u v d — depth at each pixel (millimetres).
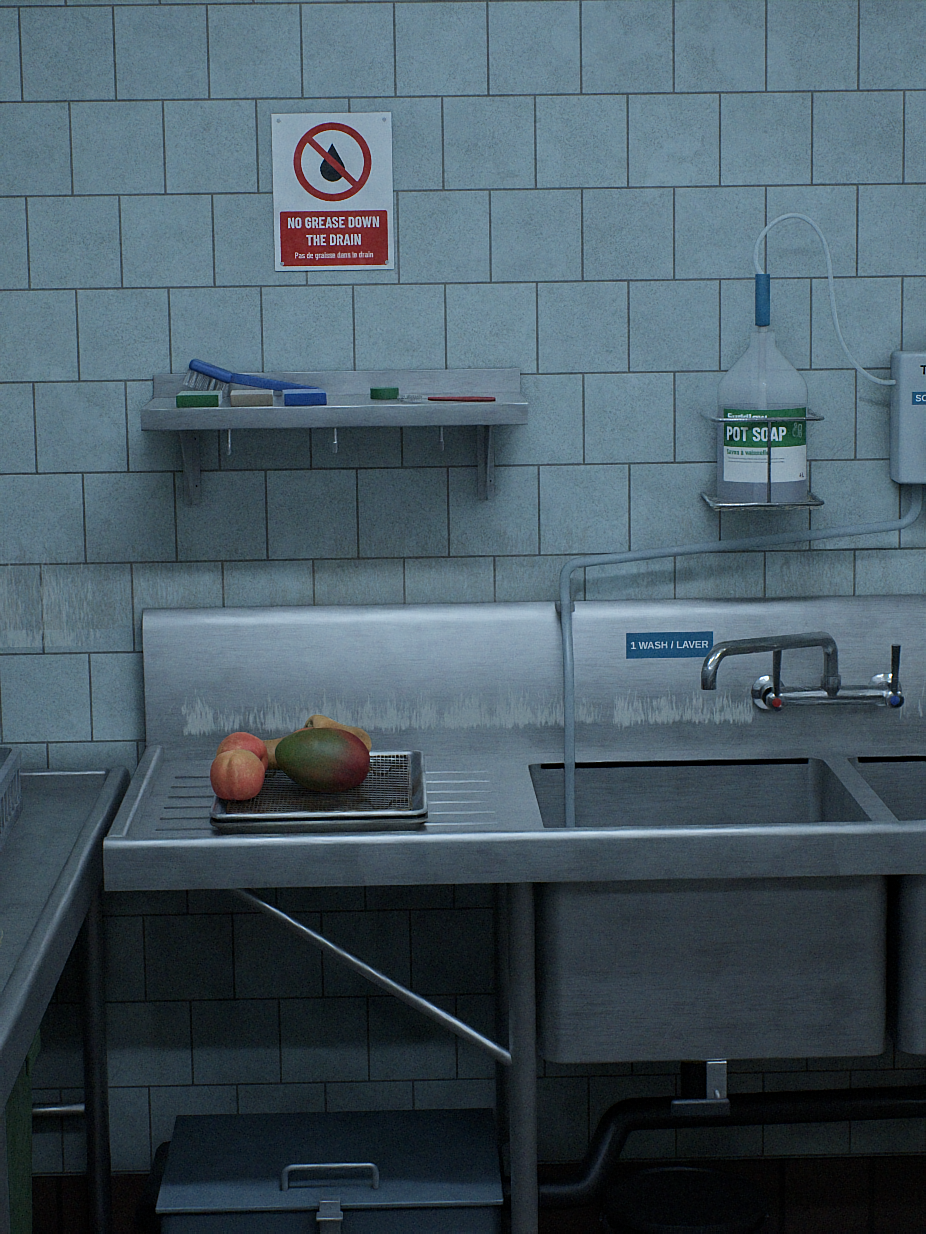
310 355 4456
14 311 4431
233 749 4130
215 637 4493
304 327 4449
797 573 4536
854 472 4512
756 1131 4683
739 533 4523
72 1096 4638
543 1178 4213
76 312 4435
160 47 4374
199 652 4496
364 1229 4014
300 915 4601
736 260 4453
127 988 4612
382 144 4404
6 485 4475
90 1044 4521
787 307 4467
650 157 4423
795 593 4541
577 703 4528
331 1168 4046
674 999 3940
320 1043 4636
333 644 4501
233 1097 4646
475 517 4505
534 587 4526
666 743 4543
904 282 4467
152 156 4400
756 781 4481
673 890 3915
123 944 4600
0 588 4499
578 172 4424
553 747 4538
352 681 4511
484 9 4379
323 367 4460
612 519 4513
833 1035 3956
